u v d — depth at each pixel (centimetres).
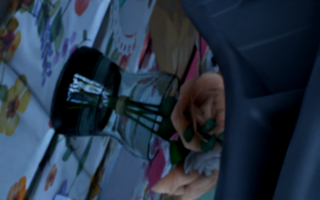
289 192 6.1
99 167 68.4
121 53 62.7
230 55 10.5
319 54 7.0
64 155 55.1
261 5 12.4
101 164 68.8
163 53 83.2
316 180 6.1
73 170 59.2
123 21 59.7
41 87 45.1
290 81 10.2
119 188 79.4
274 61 10.9
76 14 47.3
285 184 6.2
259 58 11.3
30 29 40.2
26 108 43.6
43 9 41.2
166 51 84.7
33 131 46.2
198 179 46.6
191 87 44.5
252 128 8.3
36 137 47.2
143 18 66.6
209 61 125.9
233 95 8.8
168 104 46.1
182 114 44.1
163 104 45.7
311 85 6.8
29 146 46.4
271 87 10.5
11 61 39.0
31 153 47.2
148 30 70.5
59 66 47.3
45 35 42.9
